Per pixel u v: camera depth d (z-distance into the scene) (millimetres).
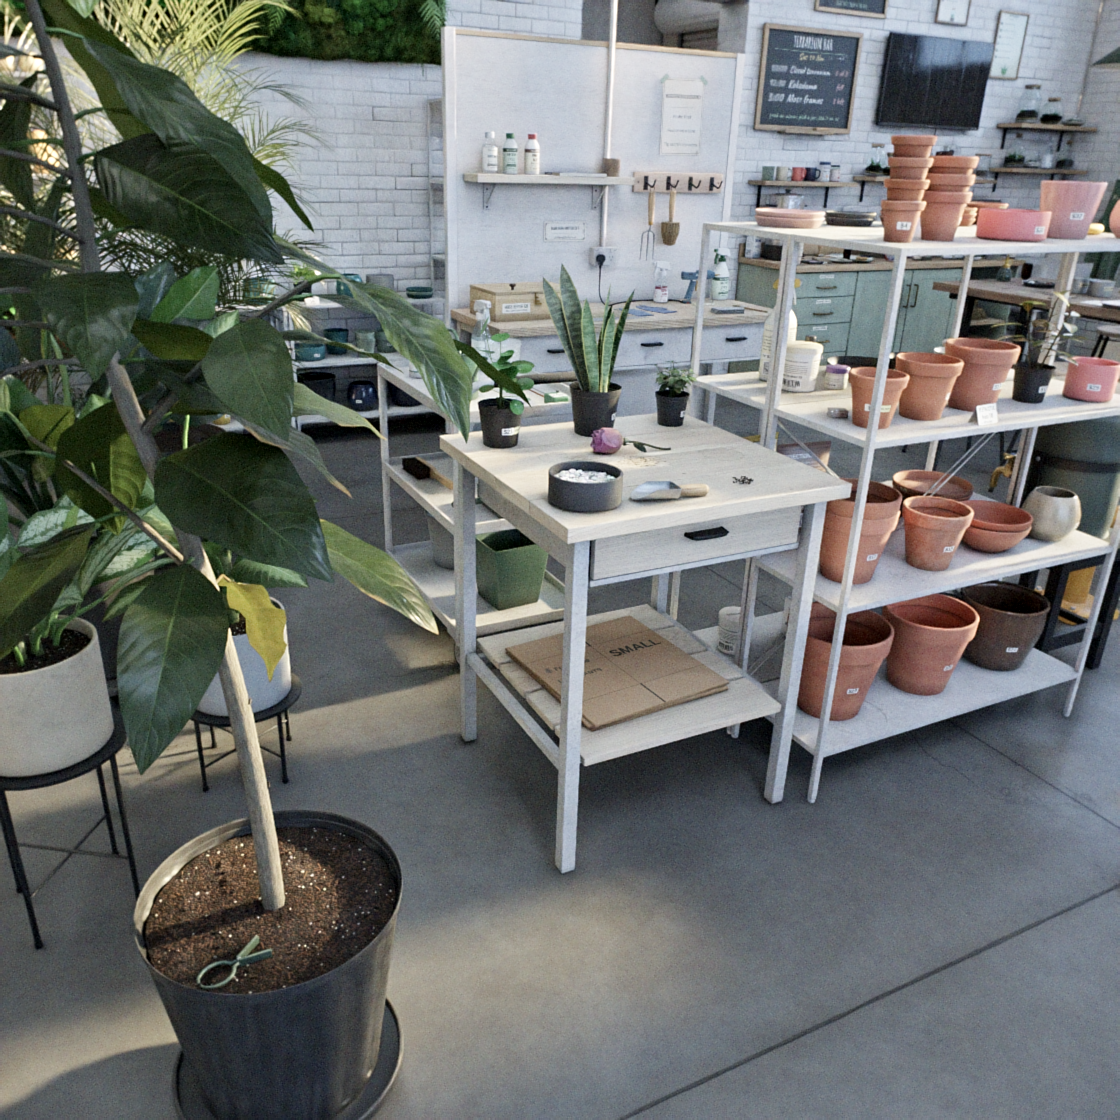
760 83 5998
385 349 5327
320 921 1464
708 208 4323
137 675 1074
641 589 3605
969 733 2756
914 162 1931
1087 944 2018
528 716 2254
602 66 3861
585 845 2261
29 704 1731
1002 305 7028
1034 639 2731
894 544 2604
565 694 1991
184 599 1152
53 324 883
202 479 1071
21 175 1213
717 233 4393
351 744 2614
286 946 1420
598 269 4185
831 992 1882
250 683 2299
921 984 1907
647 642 2527
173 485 1068
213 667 1105
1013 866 2237
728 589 3629
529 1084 1677
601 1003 1841
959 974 1933
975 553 2561
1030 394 2433
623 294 4286
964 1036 1796
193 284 2791
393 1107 1629
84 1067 1681
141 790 2402
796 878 2178
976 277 7187
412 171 5255
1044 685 2737
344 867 1577
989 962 1965
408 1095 1650
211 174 983
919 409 2233
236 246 974
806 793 2472
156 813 2322
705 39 11035
